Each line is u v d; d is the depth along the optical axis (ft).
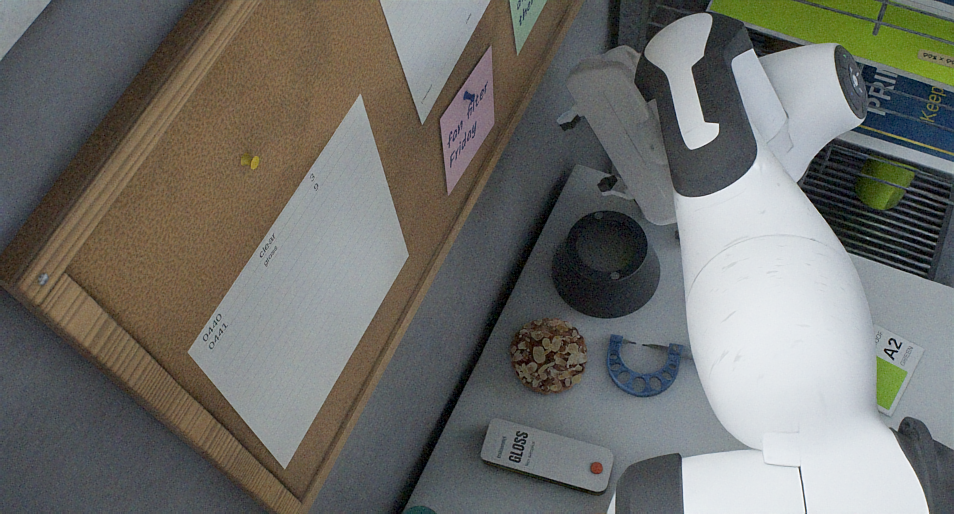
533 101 3.506
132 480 1.868
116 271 1.538
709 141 2.142
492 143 3.101
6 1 1.082
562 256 3.909
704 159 2.098
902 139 4.553
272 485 2.359
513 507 3.583
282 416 2.309
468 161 2.912
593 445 3.604
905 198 7.241
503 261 3.891
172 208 1.620
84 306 1.464
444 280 3.257
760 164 2.067
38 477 1.591
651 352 3.827
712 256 1.974
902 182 6.499
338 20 1.918
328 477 2.872
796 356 1.665
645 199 3.390
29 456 1.551
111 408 1.722
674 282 3.966
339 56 1.972
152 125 1.466
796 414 1.682
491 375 3.847
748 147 2.081
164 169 1.563
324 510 2.938
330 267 2.273
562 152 4.180
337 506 3.037
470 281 3.551
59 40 1.310
